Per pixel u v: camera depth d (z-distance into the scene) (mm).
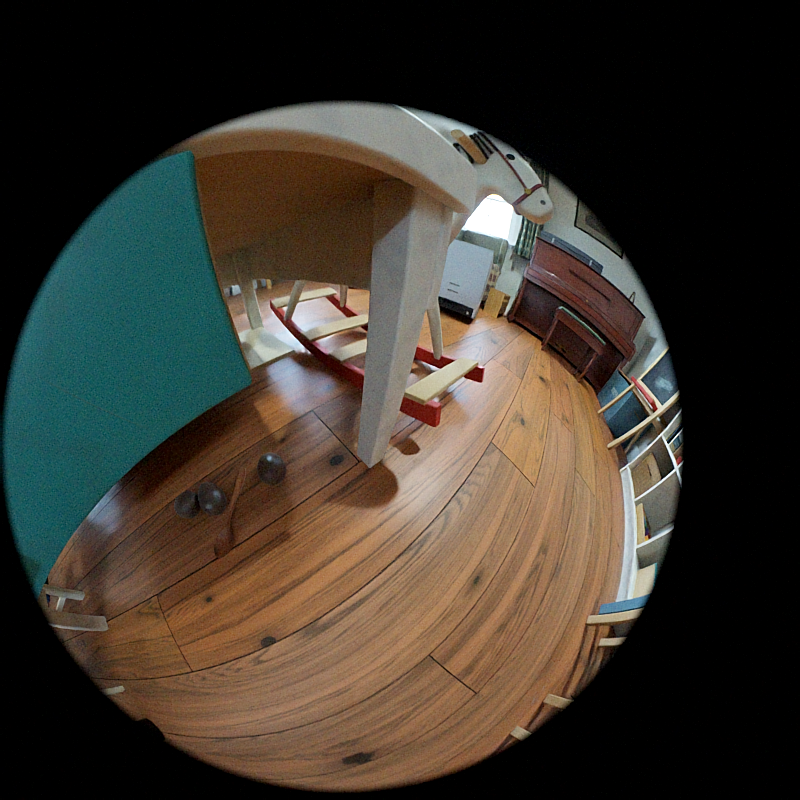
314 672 168
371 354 198
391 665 173
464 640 179
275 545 301
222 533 301
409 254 91
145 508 316
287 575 272
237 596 241
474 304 827
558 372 774
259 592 251
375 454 345
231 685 125
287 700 124
